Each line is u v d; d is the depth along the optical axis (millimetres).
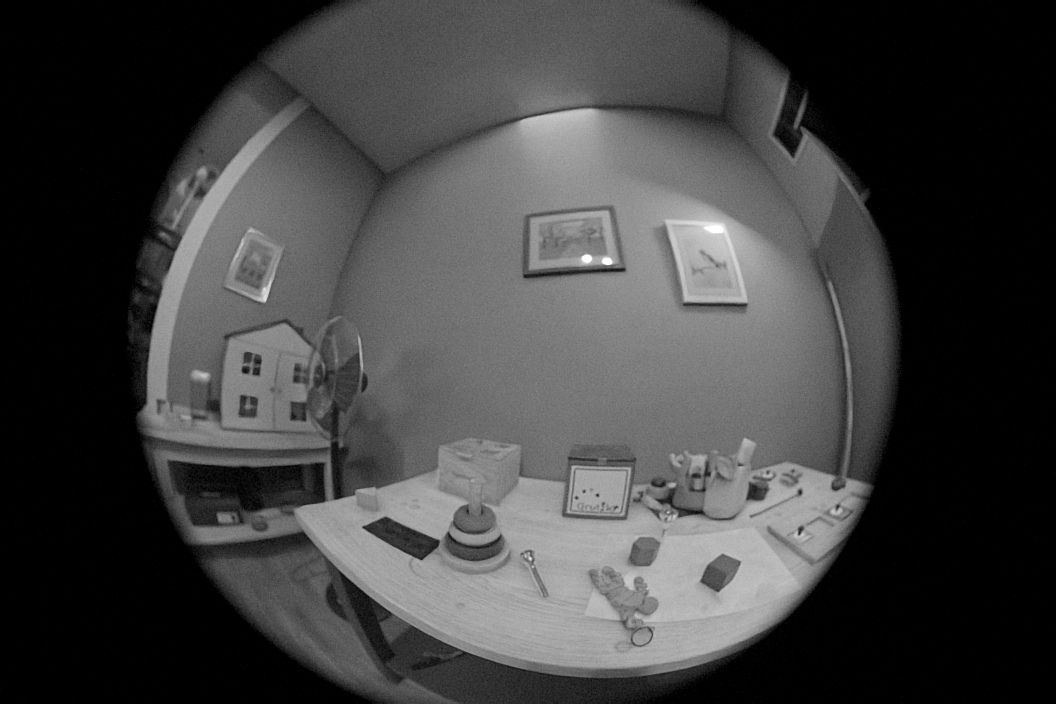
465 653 217
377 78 659
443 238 1018
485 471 464
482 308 844
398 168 1534
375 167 1458
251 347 566
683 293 601
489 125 1217
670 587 134
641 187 744
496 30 465
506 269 851
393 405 889
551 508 430
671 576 154
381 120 1025
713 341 552
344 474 926
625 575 185
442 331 882
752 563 96
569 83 829
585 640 87
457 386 805
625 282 691
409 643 209
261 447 485
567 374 690
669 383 579
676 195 684
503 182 992
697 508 299
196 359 376
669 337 607
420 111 1029
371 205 1485
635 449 570
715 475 294
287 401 729
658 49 390
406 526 292
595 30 398
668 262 652
